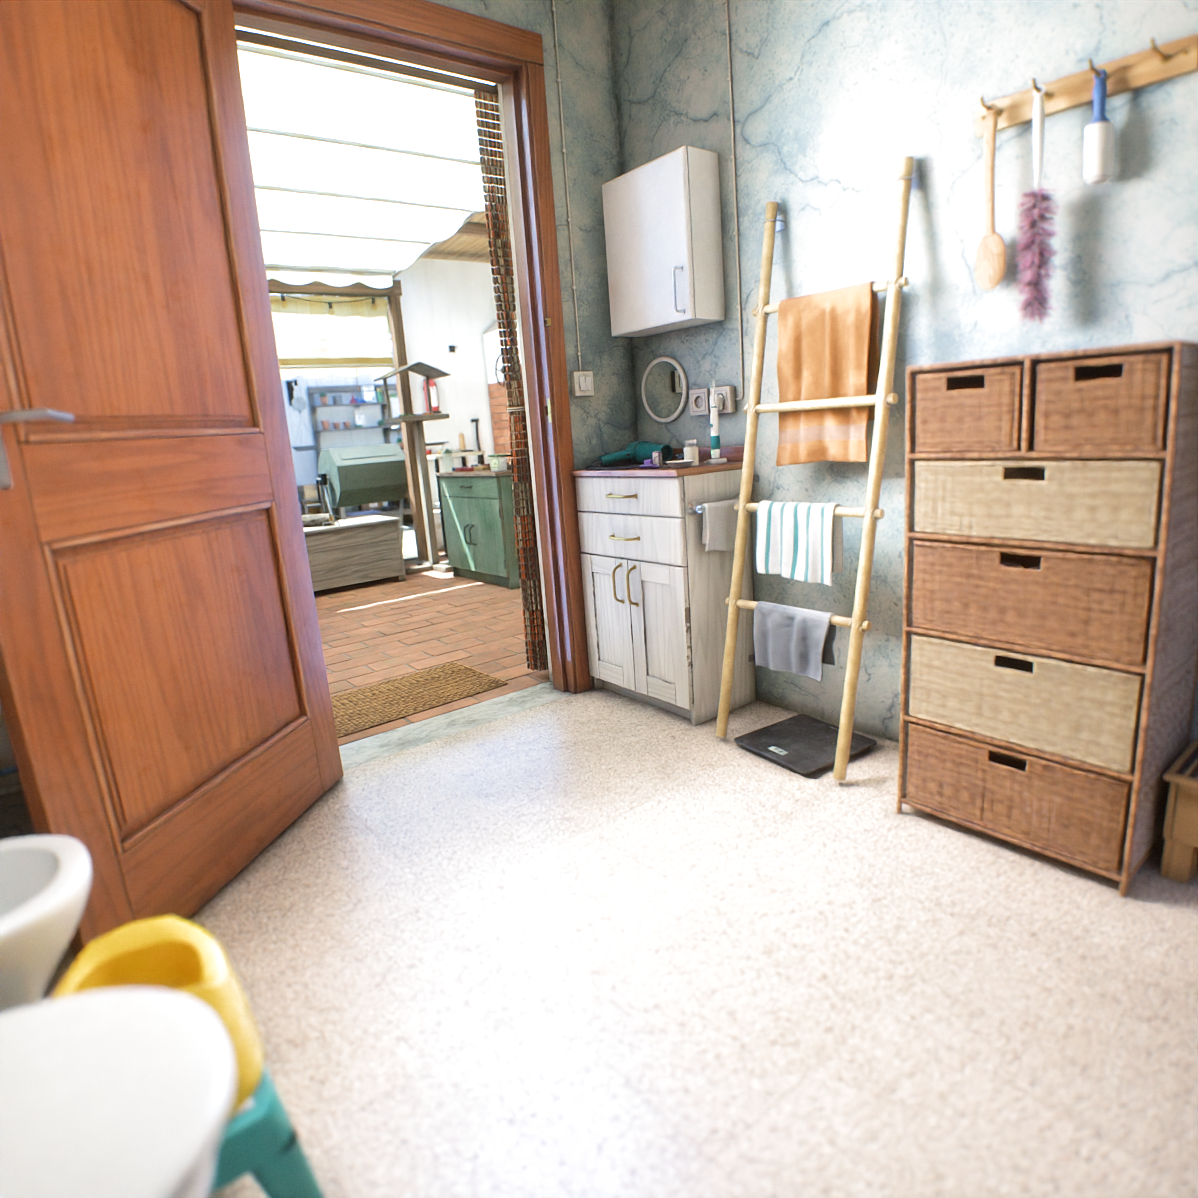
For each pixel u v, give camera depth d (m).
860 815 1.774
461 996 1.283
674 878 1.585
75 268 1.300
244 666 1.760
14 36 1.162
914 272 1.837
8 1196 0.491
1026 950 1.278
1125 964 1.217
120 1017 0.669
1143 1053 1.040
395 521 5.220
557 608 2.710
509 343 2.665
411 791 2.073
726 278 2.308
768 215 2.079
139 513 1.440
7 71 1.153
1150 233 1.432
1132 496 1.259
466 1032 1.200
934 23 1.665
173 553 1.540
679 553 2.257
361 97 2.957
